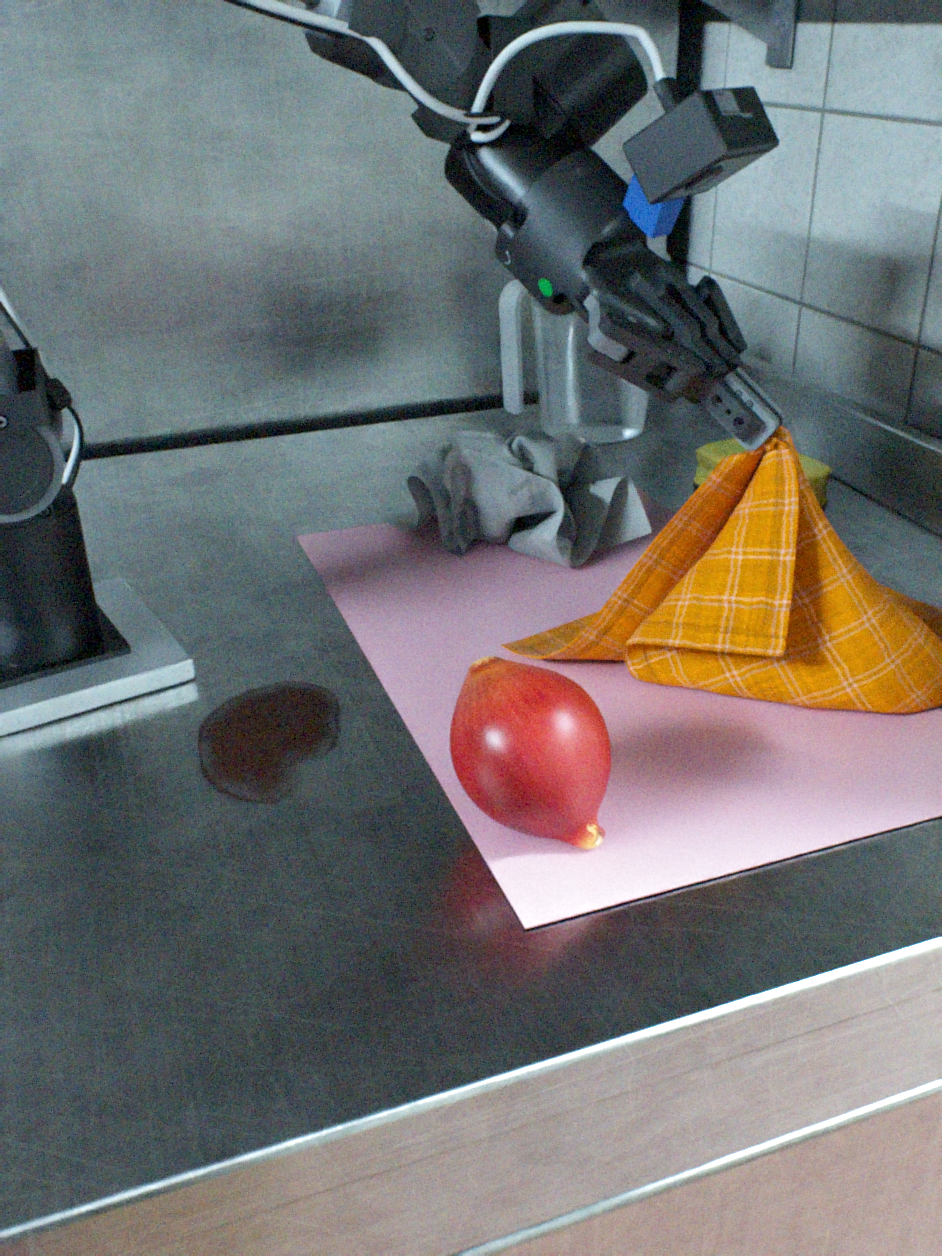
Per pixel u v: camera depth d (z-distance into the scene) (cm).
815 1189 51.9
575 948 47.0
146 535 84.5
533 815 50.1
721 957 46.4
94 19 87.2
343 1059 42.1
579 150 59.9
